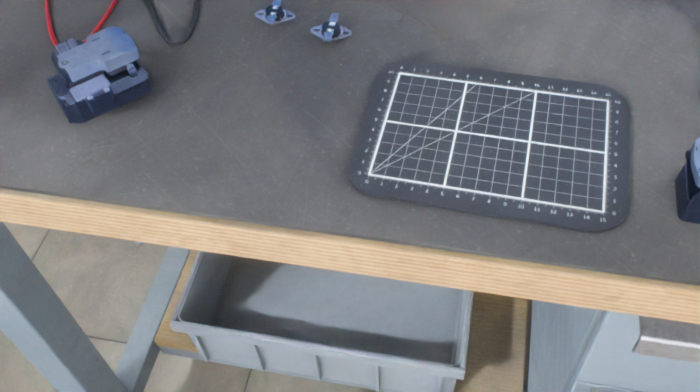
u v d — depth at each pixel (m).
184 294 0.996
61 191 0.480
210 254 1.065
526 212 0.447
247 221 0.459
